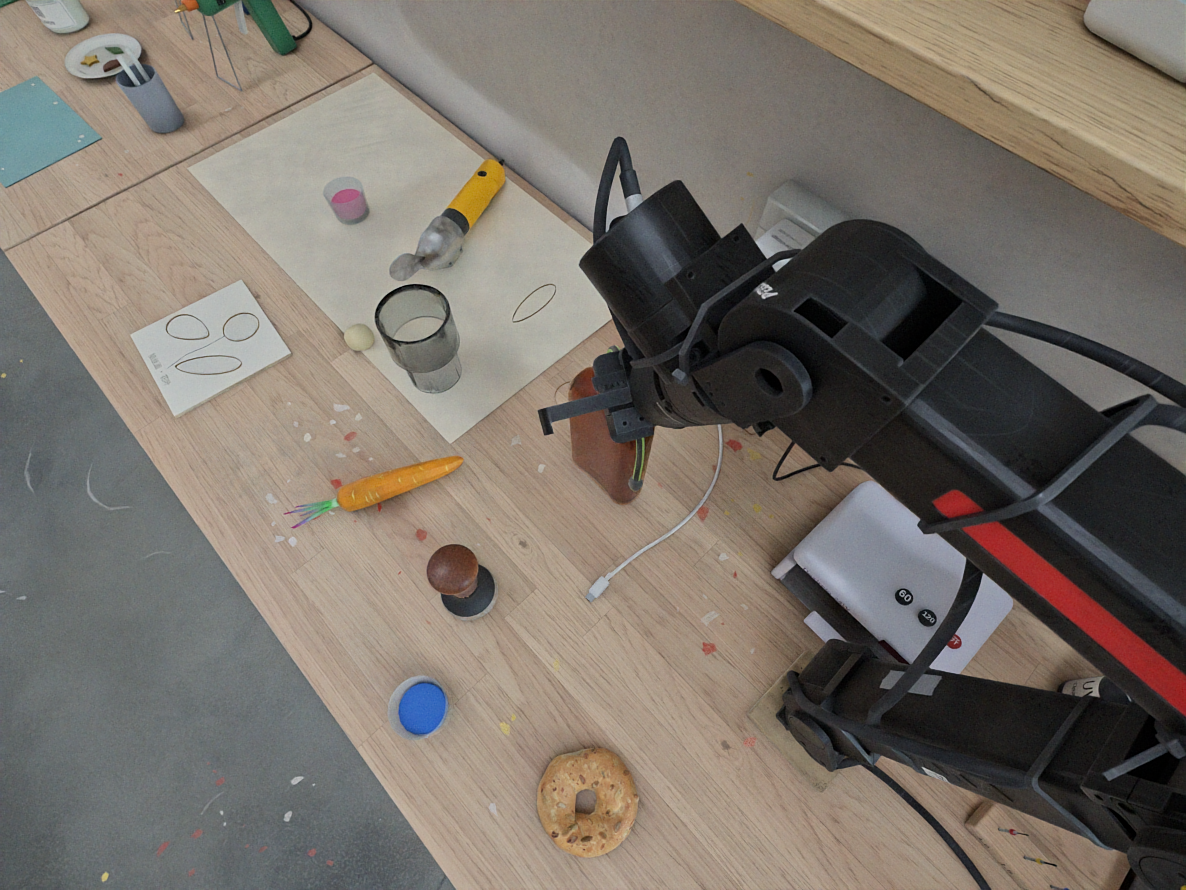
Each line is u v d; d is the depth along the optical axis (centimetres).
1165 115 25.4
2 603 141.1
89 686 133.4
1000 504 19.5
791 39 47.7
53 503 152.1
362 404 73.1
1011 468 19.1
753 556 65.2
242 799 124.2
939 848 53.7
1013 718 31.8
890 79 28.9
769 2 30.8
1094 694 54.6
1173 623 17.7
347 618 62.0
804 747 51.5
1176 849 21.8
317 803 124.0
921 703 37.4
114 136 93.7
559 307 79.6
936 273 21.4
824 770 55.1
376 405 73.1
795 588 62.6
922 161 46.2
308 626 61.7
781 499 68.1
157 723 130.3
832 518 58.5
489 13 72.8
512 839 53.8
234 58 102.4
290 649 60.7
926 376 19.8
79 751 127.8
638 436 41.0
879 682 41.8
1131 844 24.0
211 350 75.8
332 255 83.2
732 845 53.7
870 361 19.8
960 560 56.5
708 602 63.0
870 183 50.5
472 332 77.7
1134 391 45.4
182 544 147.7
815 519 67.1
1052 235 42.8
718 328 26.0
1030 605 21.5
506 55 75.5
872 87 45.5
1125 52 27.3
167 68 101.1
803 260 22.5
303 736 129.4
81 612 140.4
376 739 57.2
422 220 86.2
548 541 65.8
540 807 52.9
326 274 81.8
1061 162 25.9
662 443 71.1
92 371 74.9
